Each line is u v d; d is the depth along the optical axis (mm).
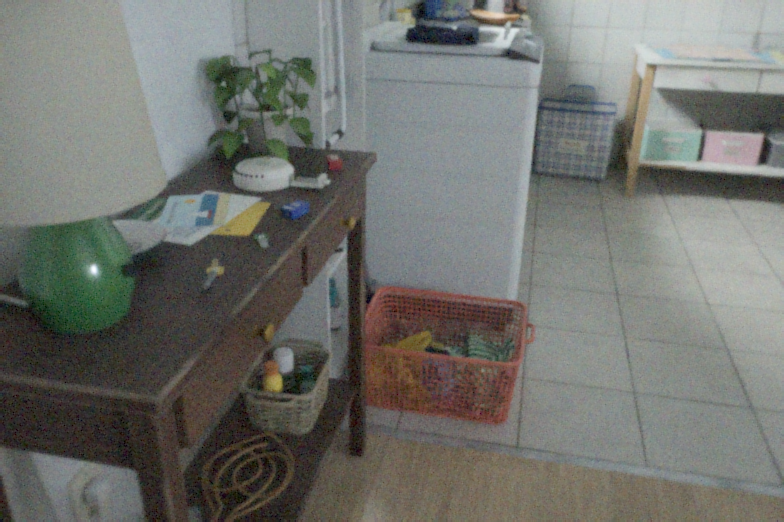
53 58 626
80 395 692
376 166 2197
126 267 776
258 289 899
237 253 993
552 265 2876
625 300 2601
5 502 866
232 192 1234
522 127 2048
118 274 774
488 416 1896
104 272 758
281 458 1454
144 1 1166
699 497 1672
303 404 1481
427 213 2226
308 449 1481
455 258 2270
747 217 3431
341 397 1652
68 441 765
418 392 1909
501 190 2142
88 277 747
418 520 1590
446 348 2121
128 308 818
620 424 1923
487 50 2011
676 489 1695
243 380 1517
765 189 3839
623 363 2206
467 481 1708
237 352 875
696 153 3620
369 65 2067
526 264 2881
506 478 1720
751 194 3756
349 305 1599
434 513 1610
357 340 1634
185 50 1316
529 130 2056
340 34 1824
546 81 4091
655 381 2117
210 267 942
